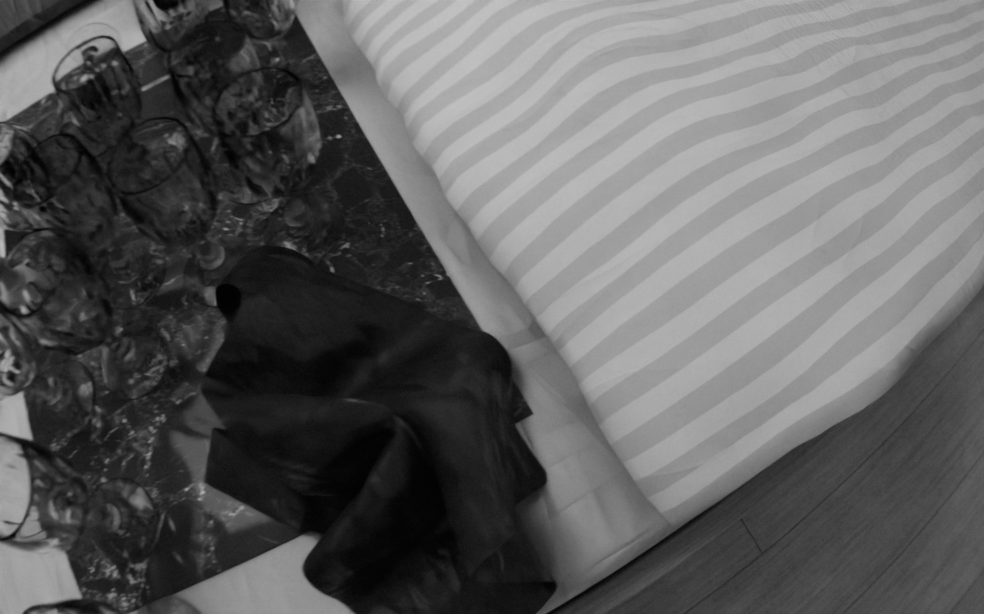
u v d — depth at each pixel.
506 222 0.438
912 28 0.526
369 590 0.377
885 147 0.435
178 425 0.414
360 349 0.445
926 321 0.370
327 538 0.334
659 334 0.384
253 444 0.328
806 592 0.837
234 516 0.391
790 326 0.355
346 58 0.589
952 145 0.444
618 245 0.404
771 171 0.397
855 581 0.846
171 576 0.364
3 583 0.330
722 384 0.366
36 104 0.541
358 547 0.335
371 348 0.450
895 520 0.896
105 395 0.415
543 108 0.443
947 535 0.885
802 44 0.469
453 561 0.395
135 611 0.347
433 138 0.469
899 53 0.499
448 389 0.378
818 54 0.465
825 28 0.493
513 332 0.475
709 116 0.408
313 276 0.449
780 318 0.358
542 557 0.407
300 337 0.416
